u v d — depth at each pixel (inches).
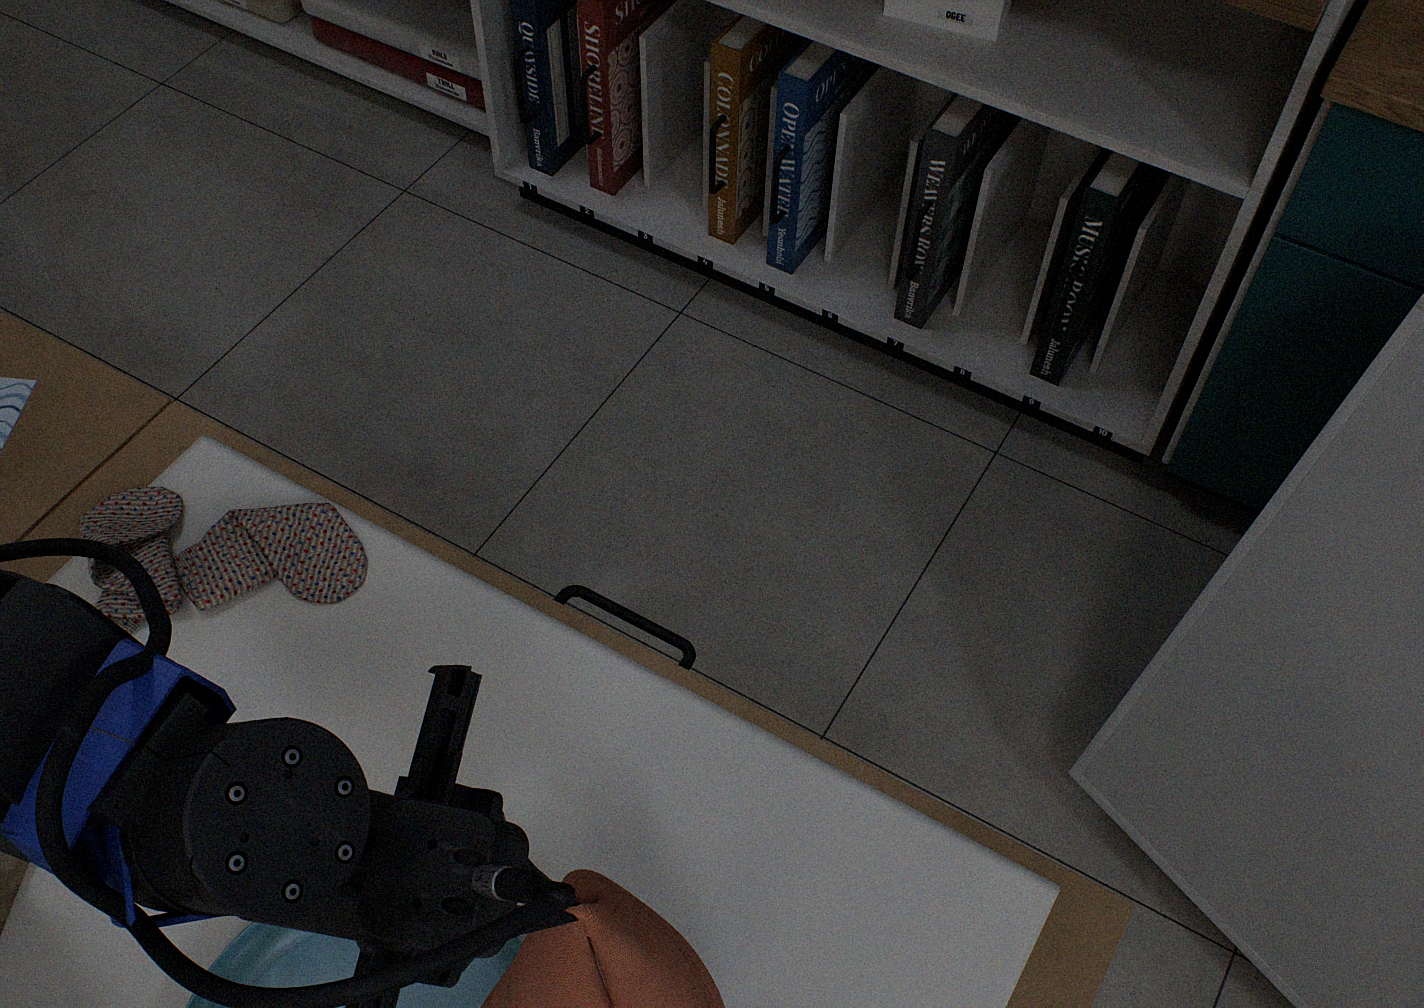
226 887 16.35
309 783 17.25
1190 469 82.20
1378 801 57.97
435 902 18.14
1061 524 85.04
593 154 93.36
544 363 91.51
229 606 43.07
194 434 46.99
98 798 16.99
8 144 102.64
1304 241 67.34
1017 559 83.43
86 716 16.61
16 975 36.37
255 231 97.99
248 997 15.70
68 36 110.30
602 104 89.44
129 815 16.97
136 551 43.43
